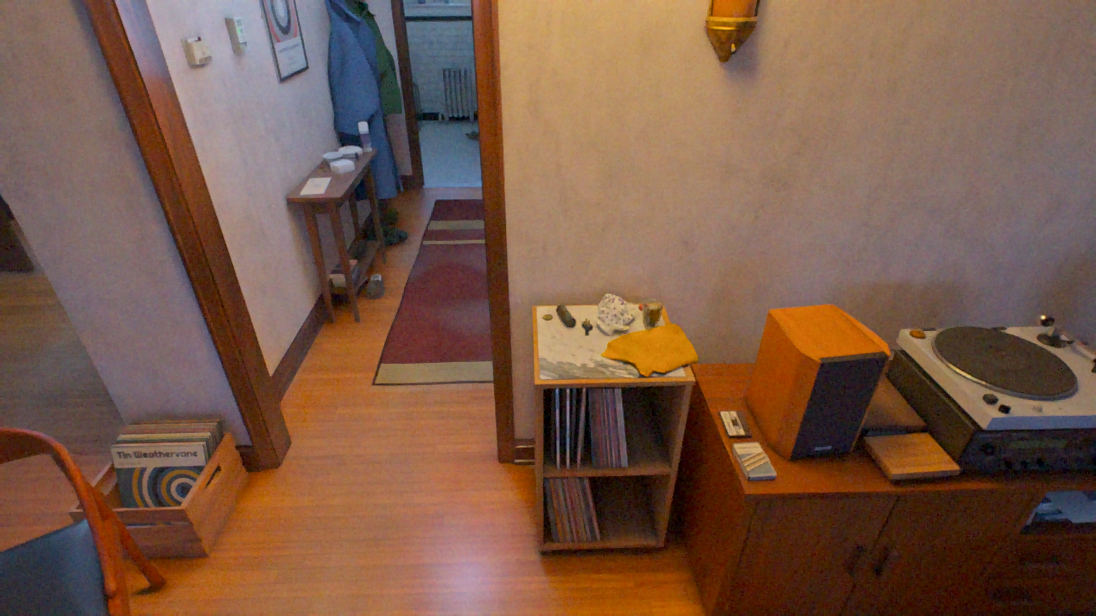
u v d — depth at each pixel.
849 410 1.380
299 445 2.365
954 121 1.612
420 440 2.386
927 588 1.594
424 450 2.337
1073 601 1.649
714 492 1.587
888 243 1.813
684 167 1.661
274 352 2.607
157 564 1.900
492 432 2.425
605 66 1.507
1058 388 1.344
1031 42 1.507
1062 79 1.560
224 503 2.026
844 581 1.565
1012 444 1.347
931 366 1.472
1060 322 1.999
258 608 1.768
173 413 2.105
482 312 3.251
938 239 1.811
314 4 3.200
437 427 2.453
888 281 1.889
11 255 3.639
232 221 2.256
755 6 1.410
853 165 1.672
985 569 1.552
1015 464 1.387
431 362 2.844
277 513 2.073
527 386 2.086
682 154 1.640
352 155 3.287
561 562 1.898
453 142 6.367
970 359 1.443
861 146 1.643
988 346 1.491
